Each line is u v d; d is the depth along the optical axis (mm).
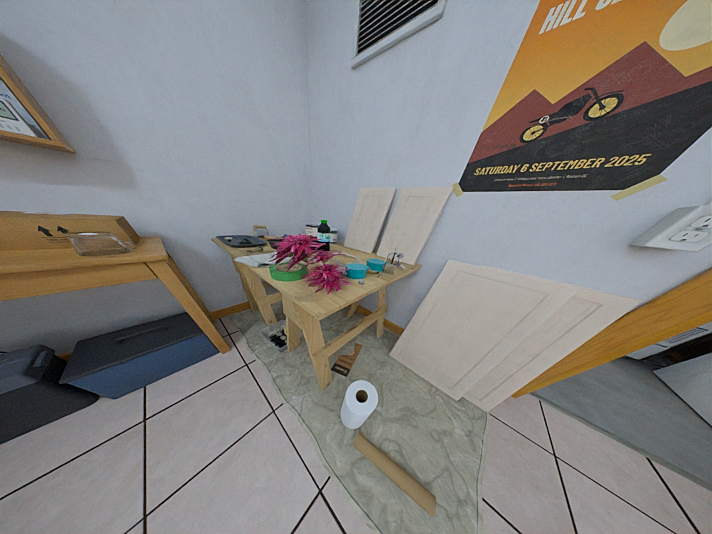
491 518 434
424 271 792
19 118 364
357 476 478
